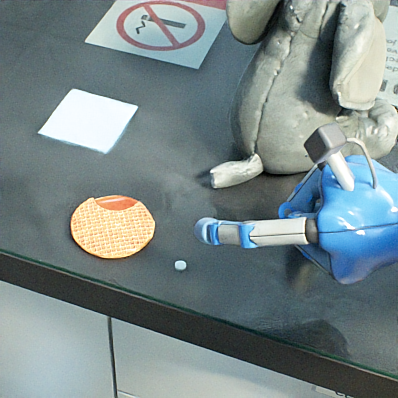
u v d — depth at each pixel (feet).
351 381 2.097
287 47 2.269
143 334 2.453
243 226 1.845
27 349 2.822
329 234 1.754
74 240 2.344
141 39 3.092
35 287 2.341
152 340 2.460
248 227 1.841
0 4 3.235
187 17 3.215
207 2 3.302
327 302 2.217
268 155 2.392
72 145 2.642
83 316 2.508
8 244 2.323
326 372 2.109
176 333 2.241
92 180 2.527
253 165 2.410
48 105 2.786
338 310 2.199
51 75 2.910
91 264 2.282
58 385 2.945
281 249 2.350
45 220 2.396
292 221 1.807
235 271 2.284
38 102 2.795
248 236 1.844
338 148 1.643
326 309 2.200
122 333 2.496
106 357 2.650
